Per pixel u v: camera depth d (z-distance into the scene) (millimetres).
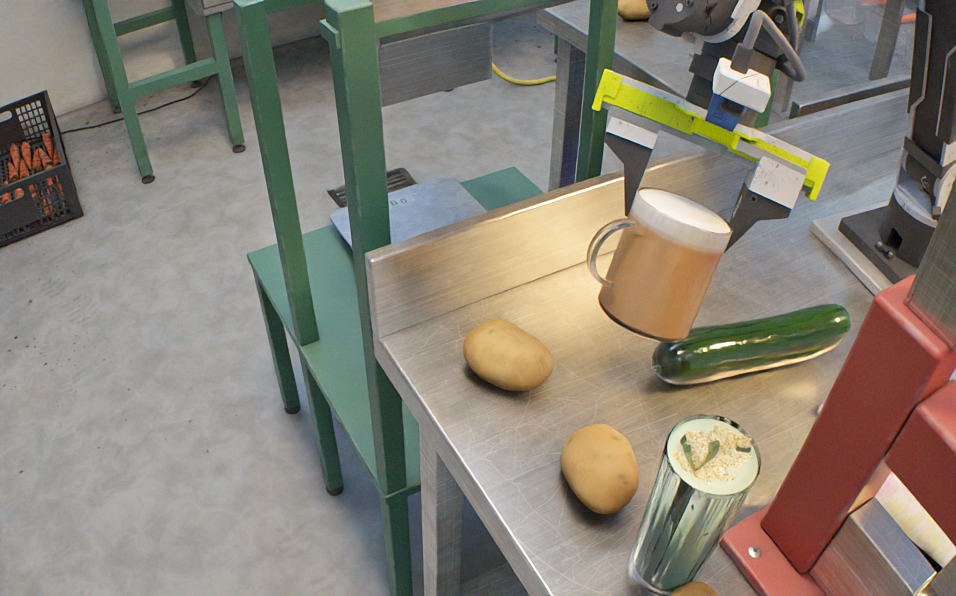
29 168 2586
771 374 722
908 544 479
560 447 691
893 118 924
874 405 440
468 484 690
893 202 764
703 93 524
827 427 491
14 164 2611
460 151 2428
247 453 1723
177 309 2049
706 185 847
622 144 565
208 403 1827
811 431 509
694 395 715
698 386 721
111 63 2135
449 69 1117
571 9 1308
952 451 384
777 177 527
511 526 644
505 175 1578
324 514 1605
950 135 624
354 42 620
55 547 1596
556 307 806
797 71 455
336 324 1331
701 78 524
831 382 708
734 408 700
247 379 1866
